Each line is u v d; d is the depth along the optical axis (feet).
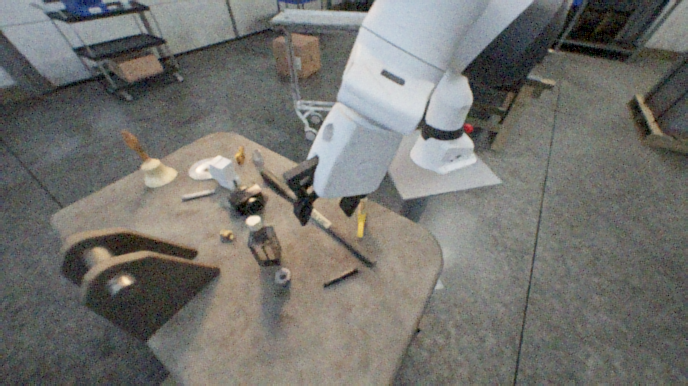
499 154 7.099
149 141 7.110
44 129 7.393
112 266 1.046
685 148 7.182
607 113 8.980
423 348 3.703
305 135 7.206
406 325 1.467
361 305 1.540
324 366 1.318
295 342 1.392
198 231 1.886
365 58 0.602
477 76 0.854
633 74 11.747
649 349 3.769
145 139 7.172
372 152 0.846
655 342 3.837
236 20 13.354
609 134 7.993
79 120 7.781
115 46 8.302
